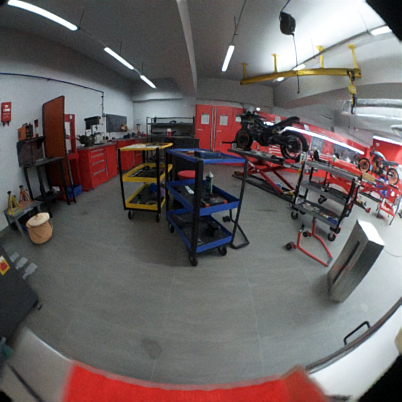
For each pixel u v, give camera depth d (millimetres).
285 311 774
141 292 980
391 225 1408
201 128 4848
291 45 1530
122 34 1694
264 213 2134
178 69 2403
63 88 1936
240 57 2616
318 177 4933
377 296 483
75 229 1597
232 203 1097
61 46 1370
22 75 935
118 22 1305
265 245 1480
